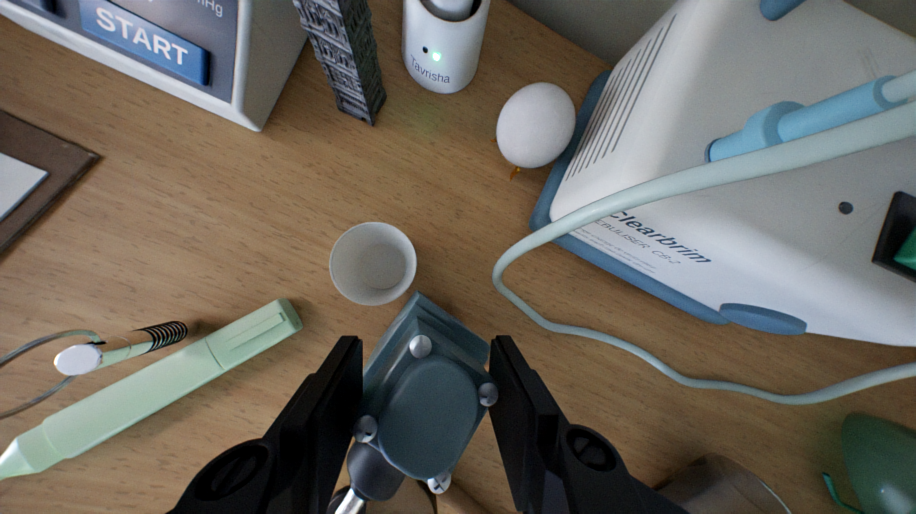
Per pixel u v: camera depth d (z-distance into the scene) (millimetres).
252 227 175
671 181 74
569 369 202
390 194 191
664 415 211
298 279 176
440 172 199
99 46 149
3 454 141
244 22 144
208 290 168
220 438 162
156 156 170
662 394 212
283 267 175
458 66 183
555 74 223
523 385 72
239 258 172
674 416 212
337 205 184
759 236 120
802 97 129
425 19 156
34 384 153
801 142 63
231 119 171
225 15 143
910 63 138
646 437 207
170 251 167
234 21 144
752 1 129
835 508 225
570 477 51
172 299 165
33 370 154
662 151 116
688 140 118
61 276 158
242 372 167
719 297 166
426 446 73
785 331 156
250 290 171
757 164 65
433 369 75
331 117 189
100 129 167
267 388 168
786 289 132
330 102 190
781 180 123
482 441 186
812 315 142
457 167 202
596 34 237
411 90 201
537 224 186
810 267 123
